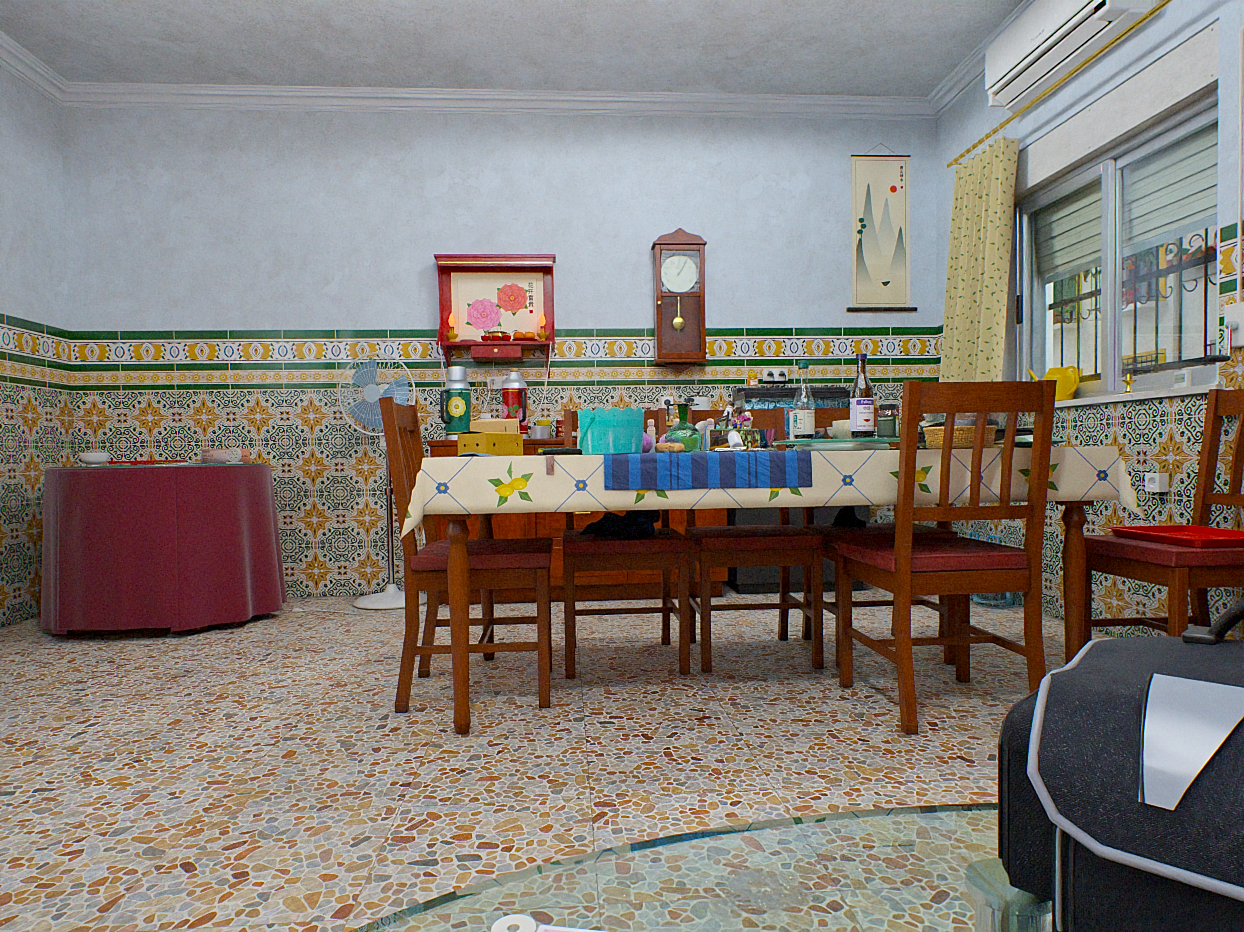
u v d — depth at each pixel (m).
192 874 1.428
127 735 2.163
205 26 3.551
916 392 2.020
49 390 3.998
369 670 2.787
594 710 2.310
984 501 2.140
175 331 4.217
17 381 3.765
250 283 4.246
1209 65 2.621
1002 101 3.551
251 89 4.130
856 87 4.251
